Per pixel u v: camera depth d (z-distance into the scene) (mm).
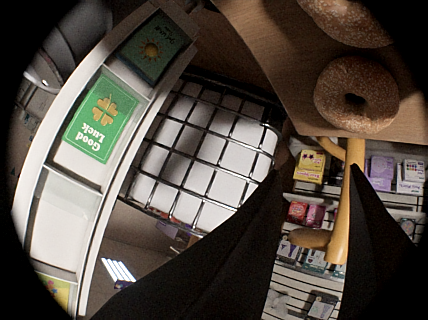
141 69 406
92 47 536
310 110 195
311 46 120
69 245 310
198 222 1172
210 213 1166
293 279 1633
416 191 962
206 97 1404
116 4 460
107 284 2329
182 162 1242
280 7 98
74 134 315
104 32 537
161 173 1195
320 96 144
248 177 1212
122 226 4989
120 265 3249
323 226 1726
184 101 1370
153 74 429
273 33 124
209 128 1320
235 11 115
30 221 237
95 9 383
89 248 351
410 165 1029
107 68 320
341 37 82
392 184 1399
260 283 54
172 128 1303
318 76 146
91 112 339
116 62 368
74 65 466
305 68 145
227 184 1222
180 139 1285
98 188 376
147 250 5494
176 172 1221
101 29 496
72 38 376
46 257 256
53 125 280
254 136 1327
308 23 101
